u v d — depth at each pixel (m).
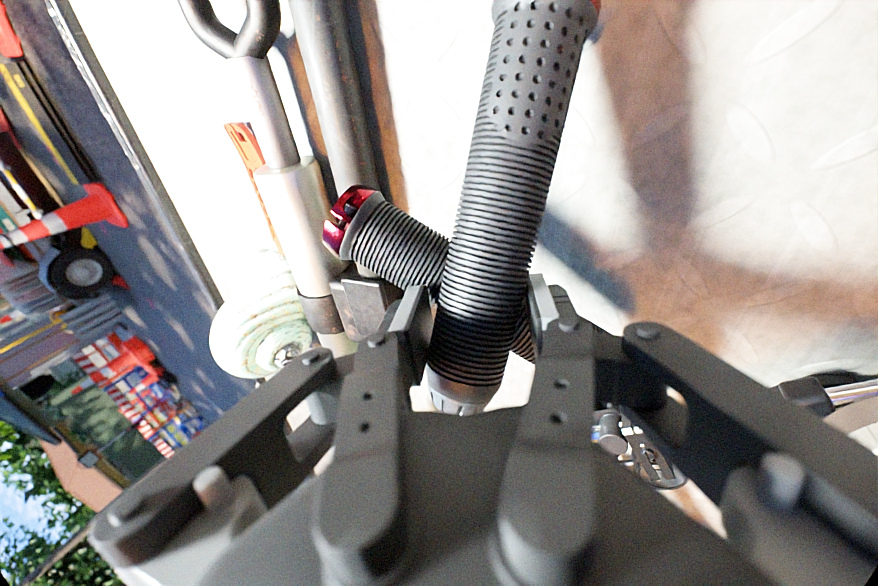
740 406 0.065
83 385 5.606
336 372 0.104
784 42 0.116
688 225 0.158
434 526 0.055
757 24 0.116
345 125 0.191
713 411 0.067
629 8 0.130
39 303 4.076
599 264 0.190
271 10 0.178
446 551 0.052
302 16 0.164
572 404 0.065
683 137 0.142
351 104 0.187
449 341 0.125
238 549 0.057
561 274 0.204
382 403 0.074
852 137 0.119
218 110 0.276
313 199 0.235
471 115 0.181
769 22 0.115
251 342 0.326
